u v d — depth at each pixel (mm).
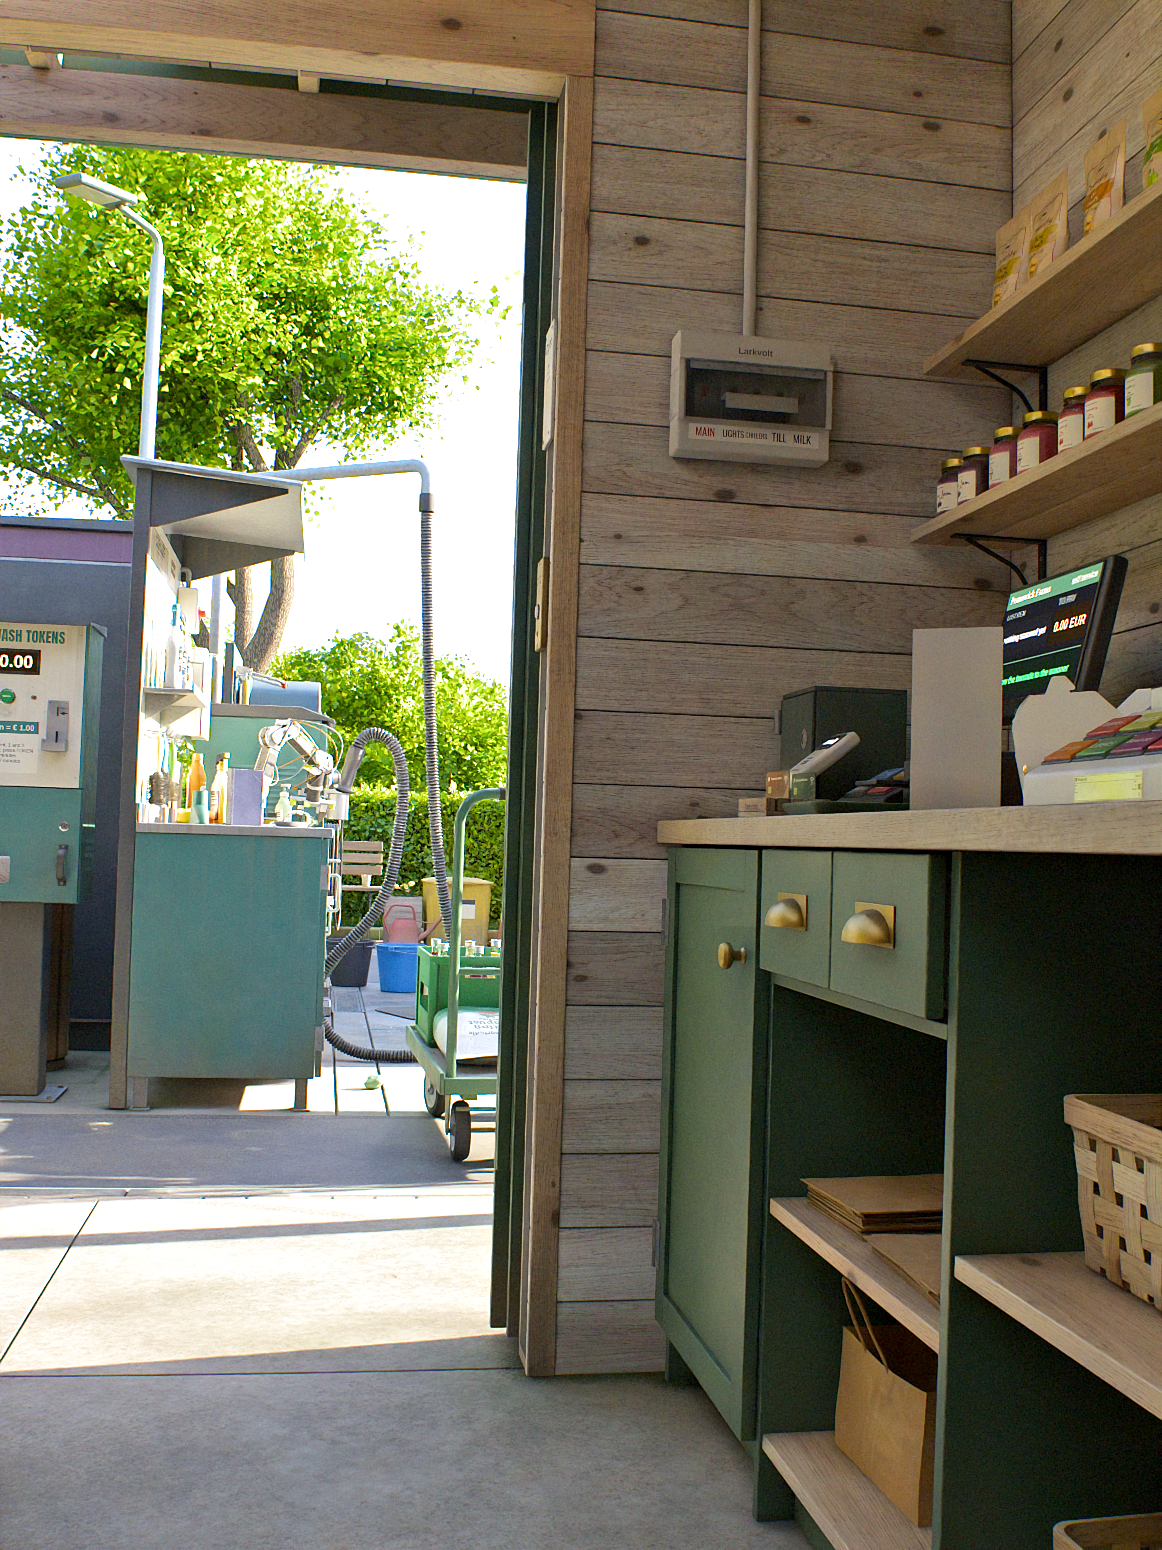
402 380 20602
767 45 2524
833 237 2530
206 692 5433
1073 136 2376
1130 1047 1366
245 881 4609
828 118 2537
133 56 2423
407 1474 1971
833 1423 1878
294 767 5758
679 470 2465
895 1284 1506
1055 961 1357
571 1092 2392
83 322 19465
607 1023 2407
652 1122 2412
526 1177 2436
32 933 4655
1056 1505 1336
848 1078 1900
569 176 2450
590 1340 2380
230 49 2398
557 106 2597
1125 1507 1348
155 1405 2176
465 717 22054
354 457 21580
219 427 20999
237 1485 1915
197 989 4570
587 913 2408
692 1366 2119
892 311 2542
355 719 23252
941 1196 1752
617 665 2434
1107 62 2264
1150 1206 1161
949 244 2566
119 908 4541
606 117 2470
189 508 4642
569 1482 1963
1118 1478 1348
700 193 2492
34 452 20087
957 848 1269
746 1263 1880
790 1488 1865
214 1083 5064
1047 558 2426
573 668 2417
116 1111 4492
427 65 2440
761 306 2502
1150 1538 1300
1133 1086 1365
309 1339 2498
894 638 2517
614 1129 2401
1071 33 2382
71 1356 2364
